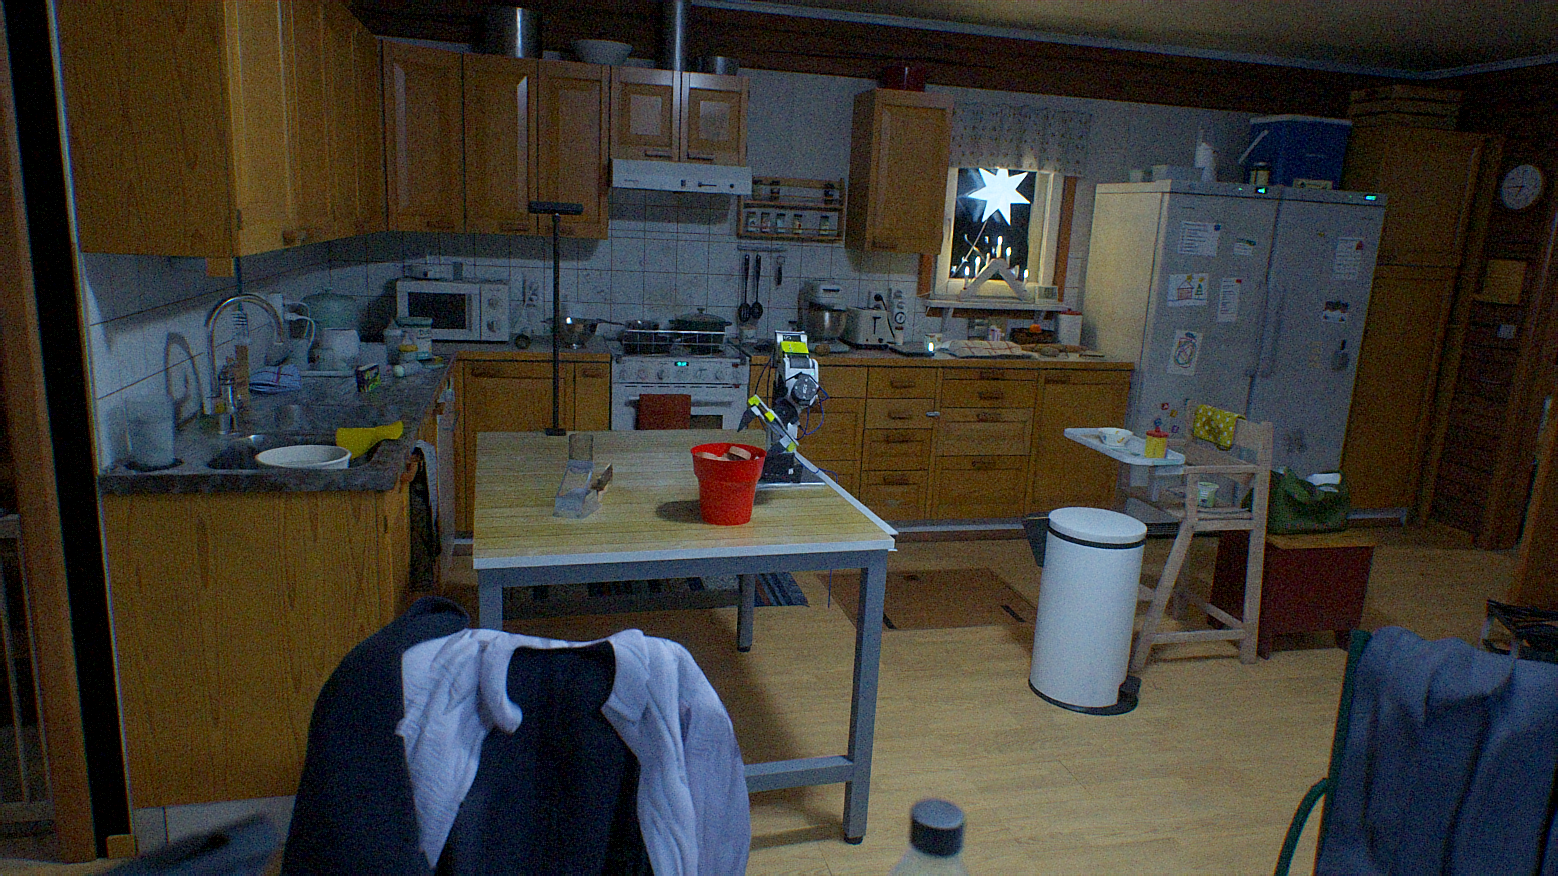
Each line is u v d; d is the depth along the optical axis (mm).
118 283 2169
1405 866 1566
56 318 1992
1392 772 1558
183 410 2567
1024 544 4821
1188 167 5261
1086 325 5227
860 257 4950
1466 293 5212
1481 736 1508
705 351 4377
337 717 1288
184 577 2151
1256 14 4286
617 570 2107
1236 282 4722
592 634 3554
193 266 2478
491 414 4129
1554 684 1466
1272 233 4713
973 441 4684
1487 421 5125
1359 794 1620
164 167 1977
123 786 2226
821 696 3183
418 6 4247
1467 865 1496
